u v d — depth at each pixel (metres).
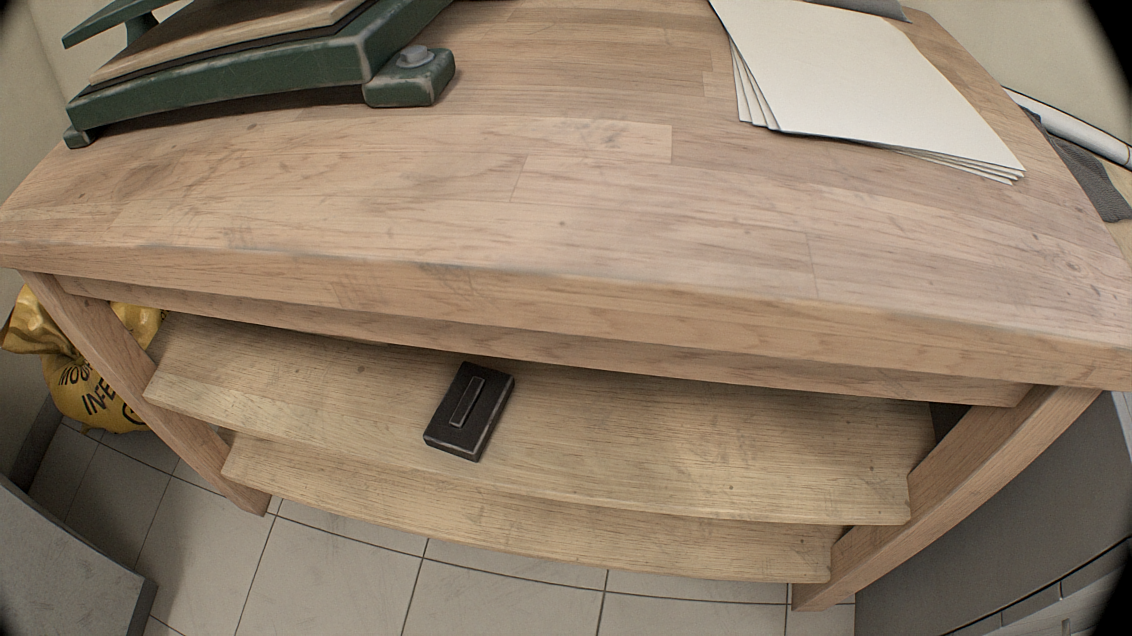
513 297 0.267
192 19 0.420
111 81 0.380
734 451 0.529
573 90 0.362
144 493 0.932
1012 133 0.339
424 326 0.366
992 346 0.223
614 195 0.283
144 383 0.614
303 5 0.355
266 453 0.809
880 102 0.341
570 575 0.835
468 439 0.534
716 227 0.264
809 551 0.662
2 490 0.427
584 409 0.573
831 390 0.337
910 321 0.225
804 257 0.248
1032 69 0.548
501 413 0.576
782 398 0.563
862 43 0.421
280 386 0.611
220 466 0.786
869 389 0.329
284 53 0.332
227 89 0.359
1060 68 0.520
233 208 0.306
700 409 0.563
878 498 0.475
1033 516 0.360
